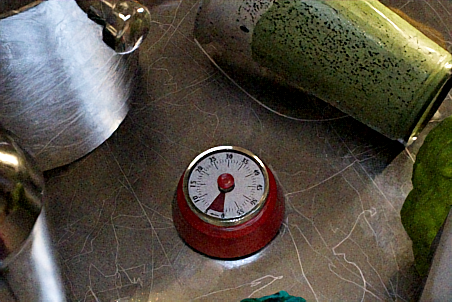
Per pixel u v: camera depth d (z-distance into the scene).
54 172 0.722
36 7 0.558
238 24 0.698
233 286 0.679
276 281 0.680
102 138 0.722
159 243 0.695
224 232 0.673
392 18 0.691
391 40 0.679
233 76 0.752
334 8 0.683
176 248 0.693
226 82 0.750
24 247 0.542
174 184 0.715
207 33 0.727
